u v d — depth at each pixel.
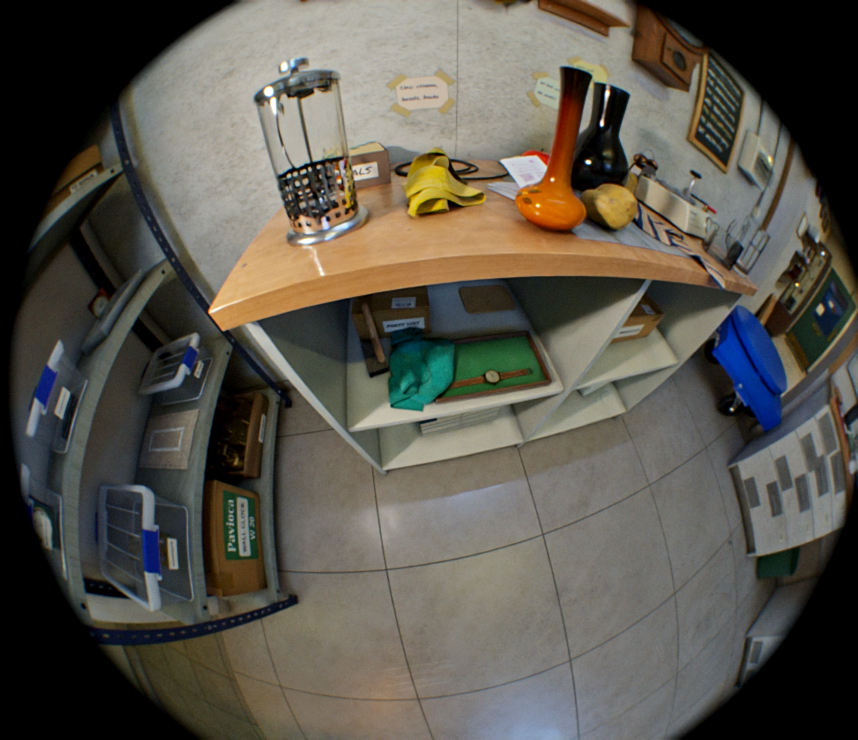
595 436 1.009
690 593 0.524
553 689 0.423
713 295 0.450
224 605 0.543
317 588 0.690
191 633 0.179
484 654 0.561
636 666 0.387
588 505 0.852
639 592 0.610
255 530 0.647
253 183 0.400
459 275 0.223
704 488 0.801
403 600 0.689
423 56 0.236
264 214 0.483
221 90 0.148
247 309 0.195
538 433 0.927
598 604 0.622
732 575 0.469
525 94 0.327
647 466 0.912
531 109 0.364
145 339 0.521
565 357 0.568
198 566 0.324
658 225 0.311
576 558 0.743
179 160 0.237
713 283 0.267
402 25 0.151
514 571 0.740
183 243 0.430
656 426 1.015
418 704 0.425
